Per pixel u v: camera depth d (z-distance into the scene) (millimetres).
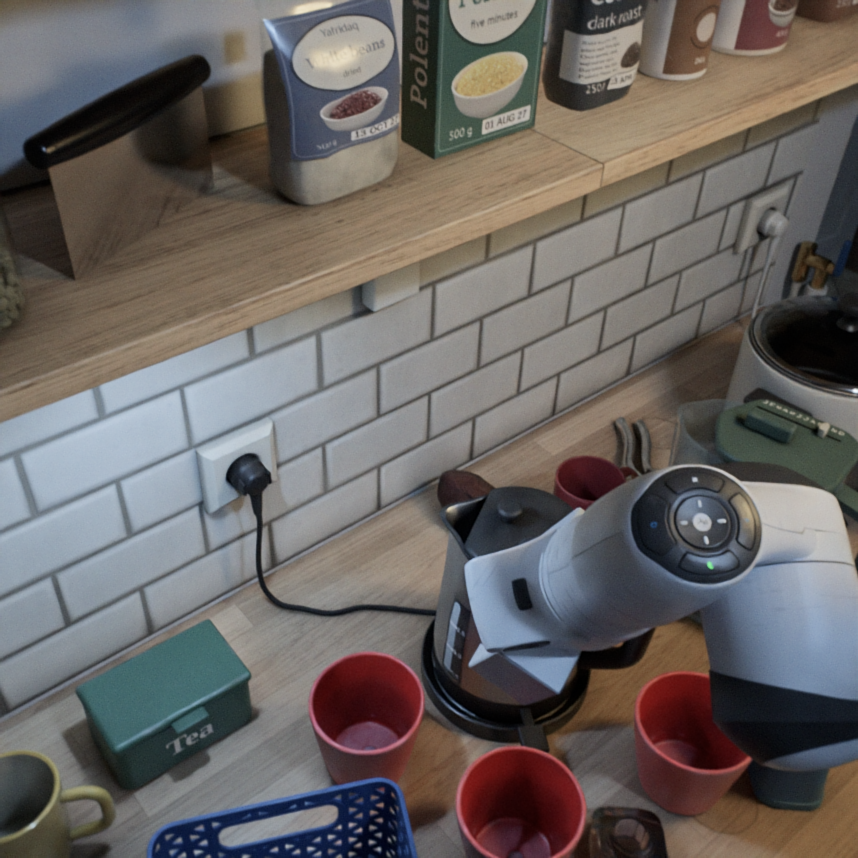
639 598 590
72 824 941
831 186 1585
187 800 959
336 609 1135
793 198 1523
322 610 1126
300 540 1181
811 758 595
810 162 1502
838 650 595
